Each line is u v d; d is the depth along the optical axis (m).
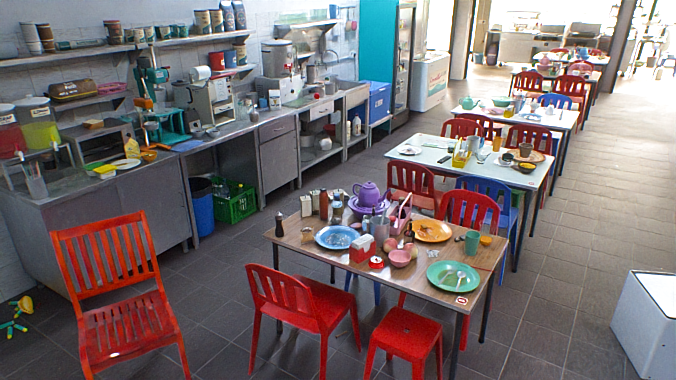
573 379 2.491
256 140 4.004
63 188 2.744
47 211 2.631
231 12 4.050
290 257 3.598
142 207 3.160
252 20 4.463
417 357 2.062
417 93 7.341
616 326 2.772
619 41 8.362
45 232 2.656
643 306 2.492
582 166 5.322
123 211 3.039
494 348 2.700
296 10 4.992
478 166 3.377
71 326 2.893
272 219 4.175
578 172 5.157
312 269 3.448
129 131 3.213
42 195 2.604
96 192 2.861
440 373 2.388
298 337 2.790
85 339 2.193
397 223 2.582
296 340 2.767
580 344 2.729
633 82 9.605
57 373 2.548
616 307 3.035
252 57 4.586
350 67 6.257
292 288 2.061
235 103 4.319
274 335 2.807
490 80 9.913
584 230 3.966
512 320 2.922
